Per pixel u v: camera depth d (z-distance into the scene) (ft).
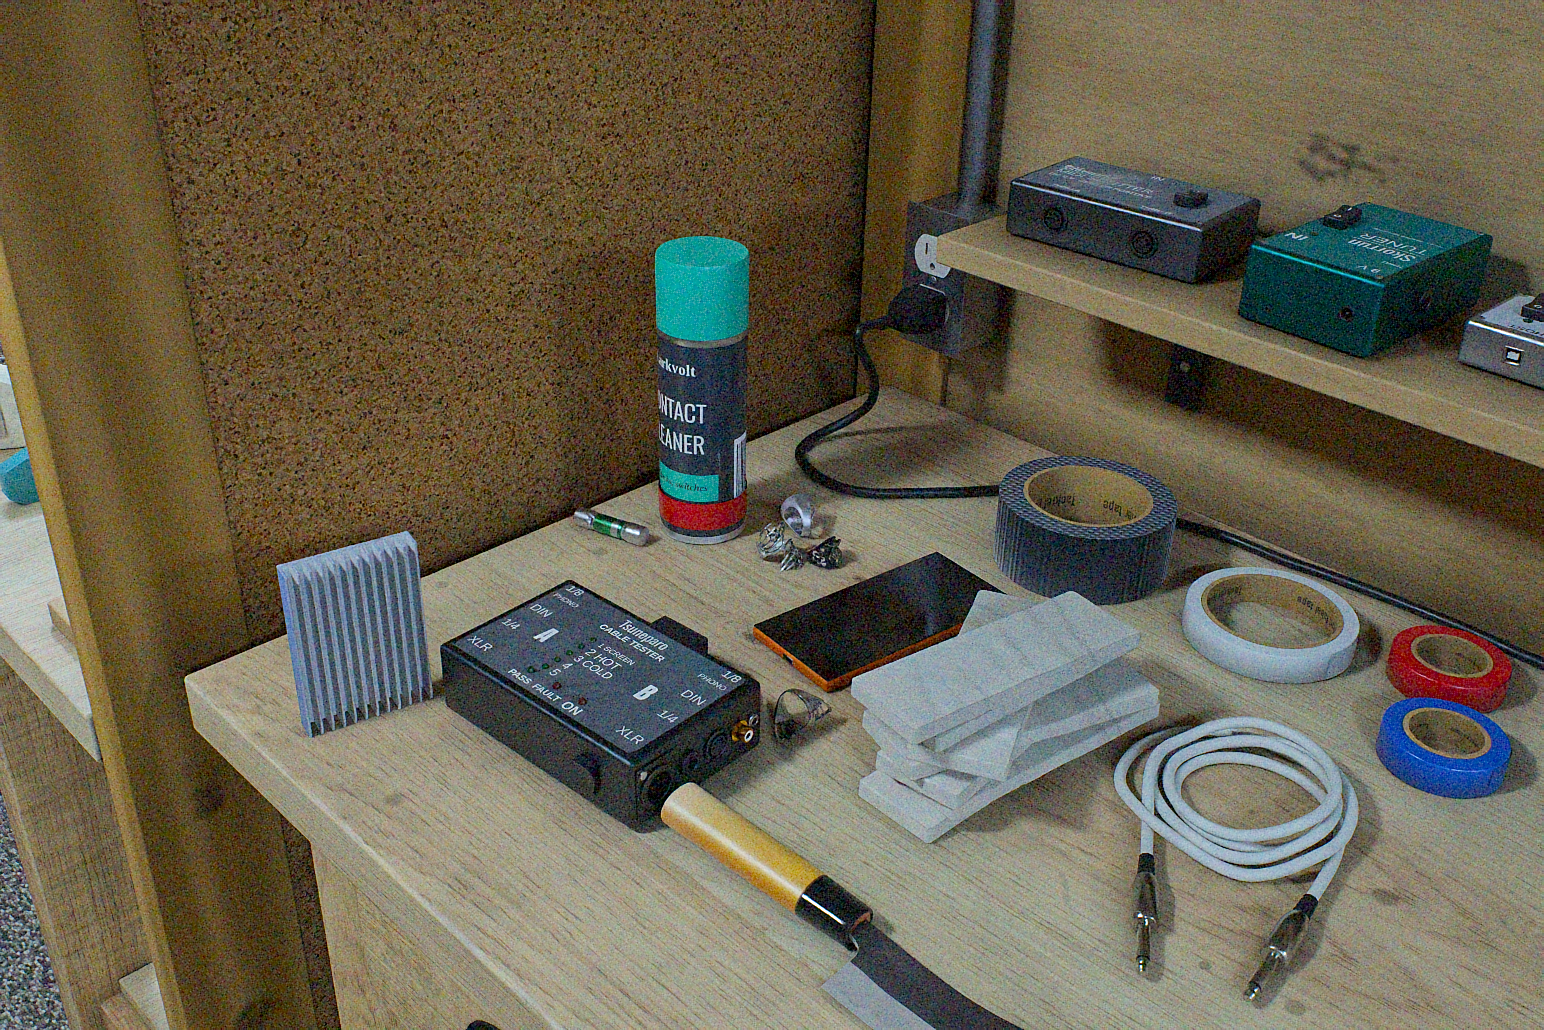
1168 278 2.884
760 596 3.095
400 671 2.749
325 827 2.522
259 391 2.879
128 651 2.858
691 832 2.396
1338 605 2.989
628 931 2.272
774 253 3.744
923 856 2.427
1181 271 2.842
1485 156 2.753
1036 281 2.933
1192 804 2.550
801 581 3.148
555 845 2.434
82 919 4.823
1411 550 3.115
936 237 3.540
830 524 3.359
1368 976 2.219
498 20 2.951
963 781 2.439
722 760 2.575
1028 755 2.552
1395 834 2.492
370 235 2.925
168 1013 3.366
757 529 3.334
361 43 2.766
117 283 2.586
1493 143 2.735
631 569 3.178
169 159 2.595
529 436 3.398
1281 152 3.035
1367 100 2.875
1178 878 2.393
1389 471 3.093
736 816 2.397
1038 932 2.285
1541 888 2.387
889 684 2.444
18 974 5.867
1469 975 2.224
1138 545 3.033
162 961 3.244
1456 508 3.015
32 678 3.254
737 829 2.370
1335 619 2.967
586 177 3.244
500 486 3.392
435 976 2.582
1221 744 2.641
